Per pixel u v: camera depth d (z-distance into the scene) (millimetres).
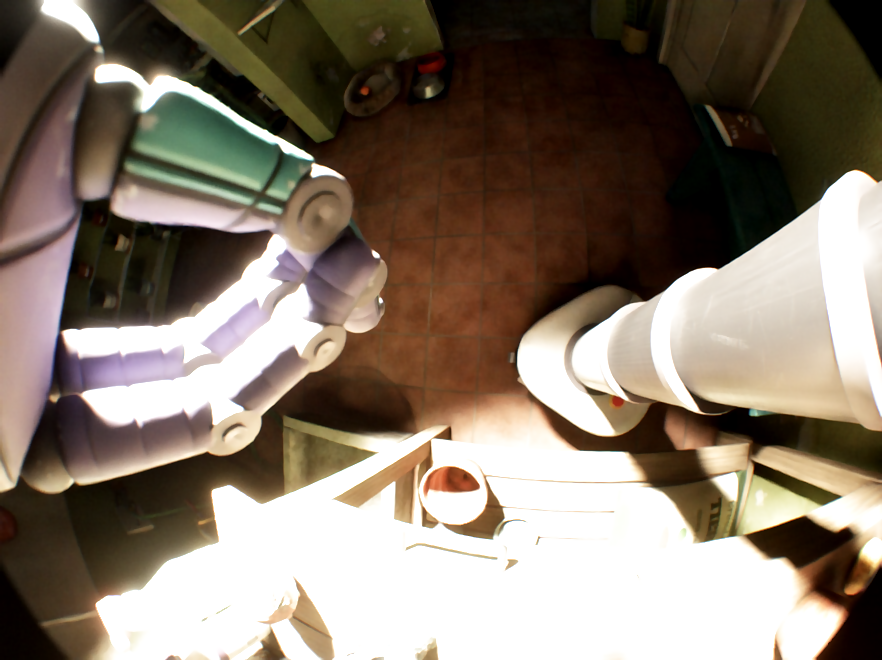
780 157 397
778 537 138
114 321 1321
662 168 925
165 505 730
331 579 203
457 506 699
